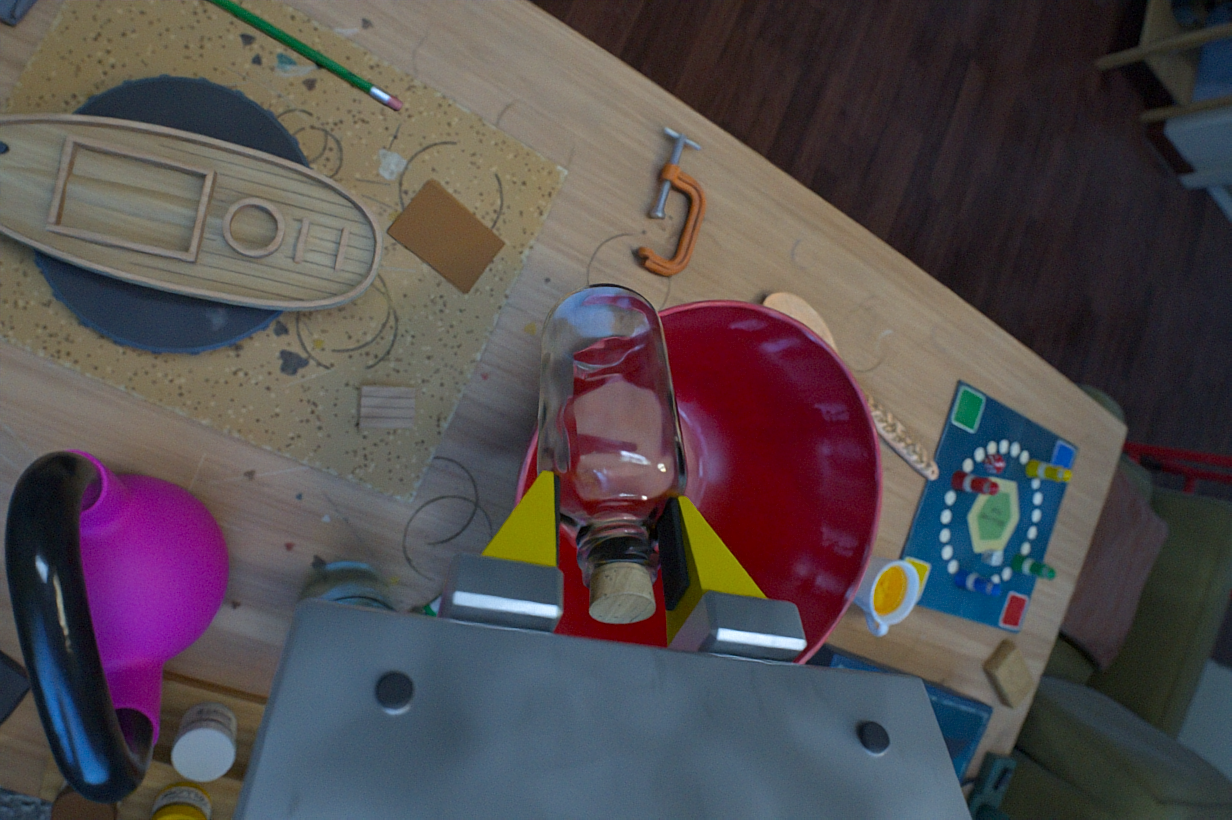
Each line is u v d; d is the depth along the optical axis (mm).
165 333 431
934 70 1686
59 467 302
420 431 526
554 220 556
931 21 1671
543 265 555
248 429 478
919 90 1670
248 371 475
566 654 124
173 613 382
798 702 130
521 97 536
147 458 456
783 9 1494
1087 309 2013
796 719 128
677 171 576
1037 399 813
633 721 118
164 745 463
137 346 425
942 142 1714
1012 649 810
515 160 536
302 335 487
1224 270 2367
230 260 411
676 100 589
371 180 496
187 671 476
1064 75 1897
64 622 277
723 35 1441
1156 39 1847
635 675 125
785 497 583
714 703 125
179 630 389
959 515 768
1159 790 946
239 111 435
